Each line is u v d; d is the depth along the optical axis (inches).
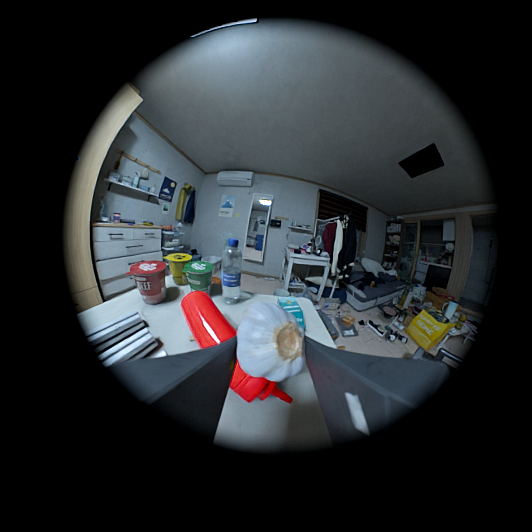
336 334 21.83
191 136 26.14
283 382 2.29
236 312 8.37
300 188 77.12
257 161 58.27
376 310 33.82
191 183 56.87
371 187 55.25
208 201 71.46
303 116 22.13
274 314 1.99
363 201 81.50
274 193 75.75
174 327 3.43
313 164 54.06
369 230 84.04
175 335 2.92
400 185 36.16
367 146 25.85
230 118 22.47
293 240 78.02
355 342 18.86
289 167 62.66
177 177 41.12
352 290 46.23
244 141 38.45
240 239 74.99
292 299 10.07
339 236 42.05
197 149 37.47
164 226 37.28
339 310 40.26
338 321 31.50
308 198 77.87
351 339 20.69
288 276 47.24
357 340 19.47
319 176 66.46
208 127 24.32
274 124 27.75
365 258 80.17
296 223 74.12
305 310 10.65
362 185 58.14
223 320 4.39
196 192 66.43
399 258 65.05
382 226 86.02
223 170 68.61
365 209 80.38
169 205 41.59
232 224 74.10
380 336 17.46
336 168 51.27
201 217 71.41
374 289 43.25
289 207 76.98
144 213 24.27
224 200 72.70
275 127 29.48
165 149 23.19
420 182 23.04
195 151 38.70
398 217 68.27
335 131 25.49
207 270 9.04
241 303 10.16
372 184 51.38
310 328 7.50
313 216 78.62
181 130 19.95
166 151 24.46
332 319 32.34
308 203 77.99
